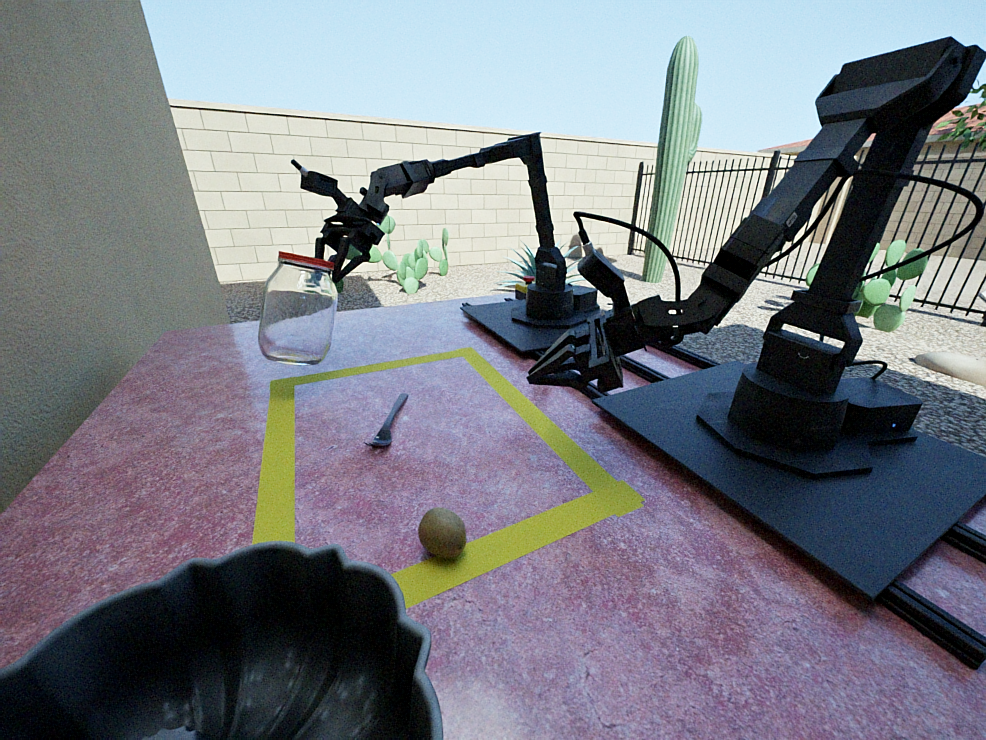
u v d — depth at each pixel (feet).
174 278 4.668
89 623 0.779
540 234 3.171
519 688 0.935
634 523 1.412
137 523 1.377
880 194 1.417
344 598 0.909
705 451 1.675
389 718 0.822
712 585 1.190
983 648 0.968
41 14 2.896
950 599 1.156
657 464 1.724
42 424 2.214
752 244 1.226
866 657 1.007
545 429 1.966
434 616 1.092
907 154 1.349
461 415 2.079
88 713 0.774
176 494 1.511
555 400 2.244
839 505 1.391
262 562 0.930
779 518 1.331
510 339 2.922
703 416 1.886
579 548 1.309
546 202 2.990
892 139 1.388
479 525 1.393
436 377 2.500
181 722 0.845
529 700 0.913
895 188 1.393
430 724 0.618
